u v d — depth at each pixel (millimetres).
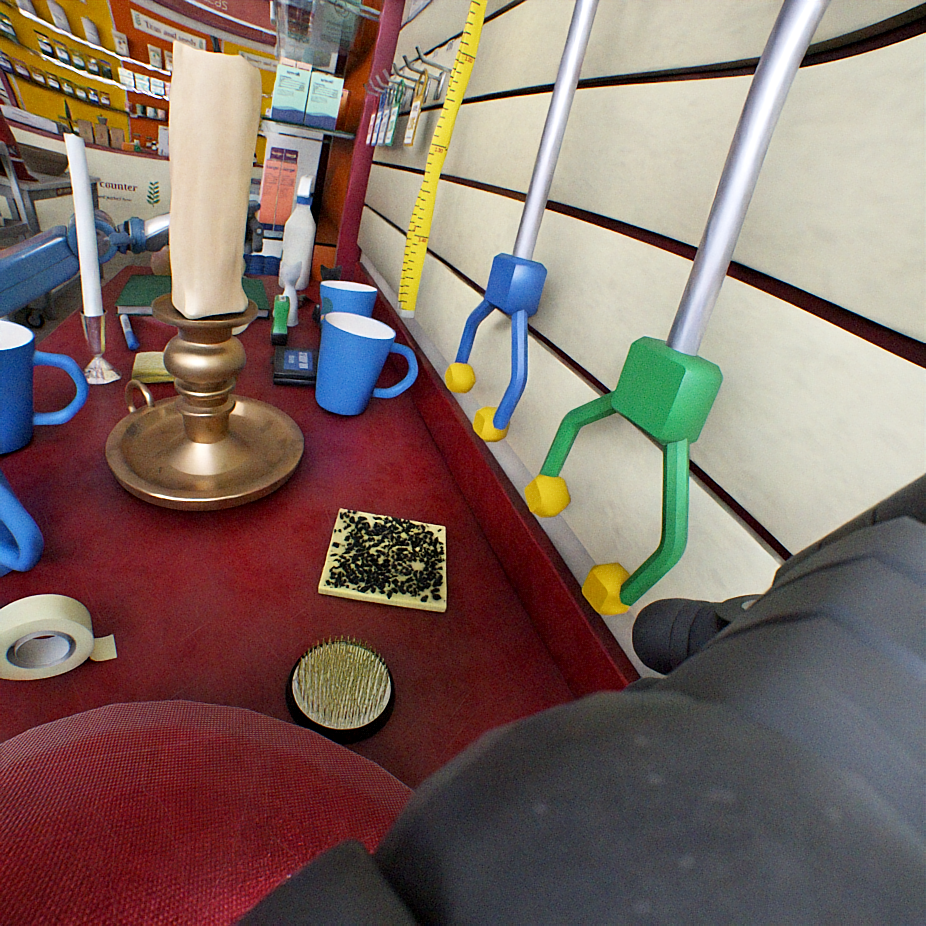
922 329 138
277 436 485
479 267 473
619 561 289
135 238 679
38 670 230
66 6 4094
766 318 197
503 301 328
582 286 322
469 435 510
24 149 2270
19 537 244
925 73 137
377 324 603
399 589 375
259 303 817
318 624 336
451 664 338
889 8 147
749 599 101
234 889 145
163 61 4479
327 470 494
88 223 422
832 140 161
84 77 4348
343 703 278
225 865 149
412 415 643
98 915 133
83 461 397
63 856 138
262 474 432
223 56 248
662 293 256
